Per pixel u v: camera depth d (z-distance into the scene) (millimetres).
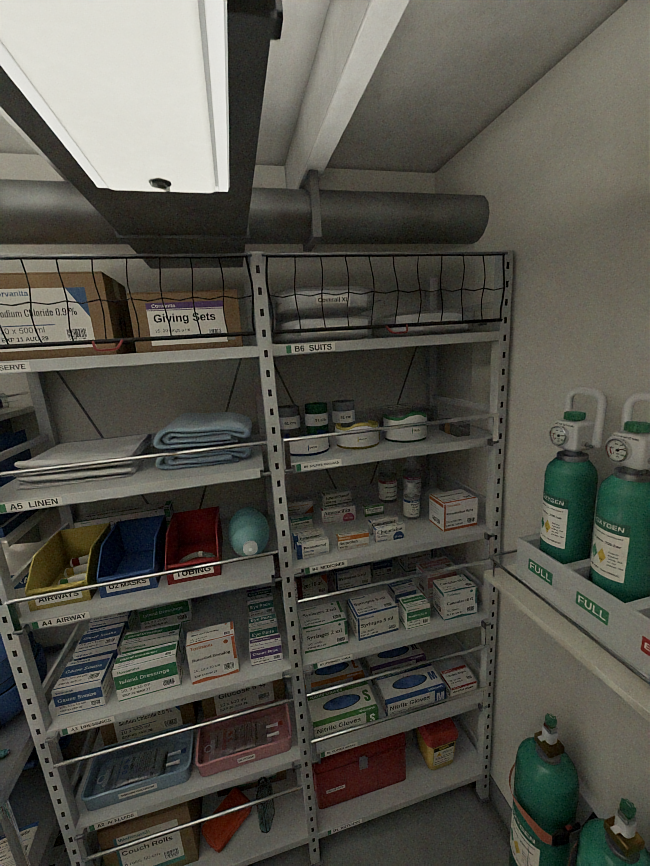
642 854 801
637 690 625
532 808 988
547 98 900
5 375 1186
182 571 976
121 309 1024
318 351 964
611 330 814
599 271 825
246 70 397
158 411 1319
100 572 1006
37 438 1142
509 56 833
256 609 1366
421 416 1136
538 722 1183
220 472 974
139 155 495
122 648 1131
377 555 1135
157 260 1127
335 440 1233
